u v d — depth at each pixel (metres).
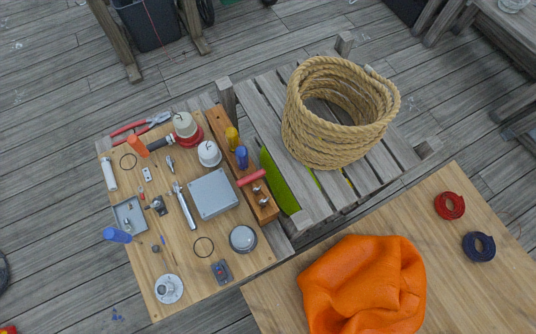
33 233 1.606
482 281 0.805
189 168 0.848
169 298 0.701
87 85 2.047
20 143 1.849
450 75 2.111
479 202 0.907
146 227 0.776
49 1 2.445
